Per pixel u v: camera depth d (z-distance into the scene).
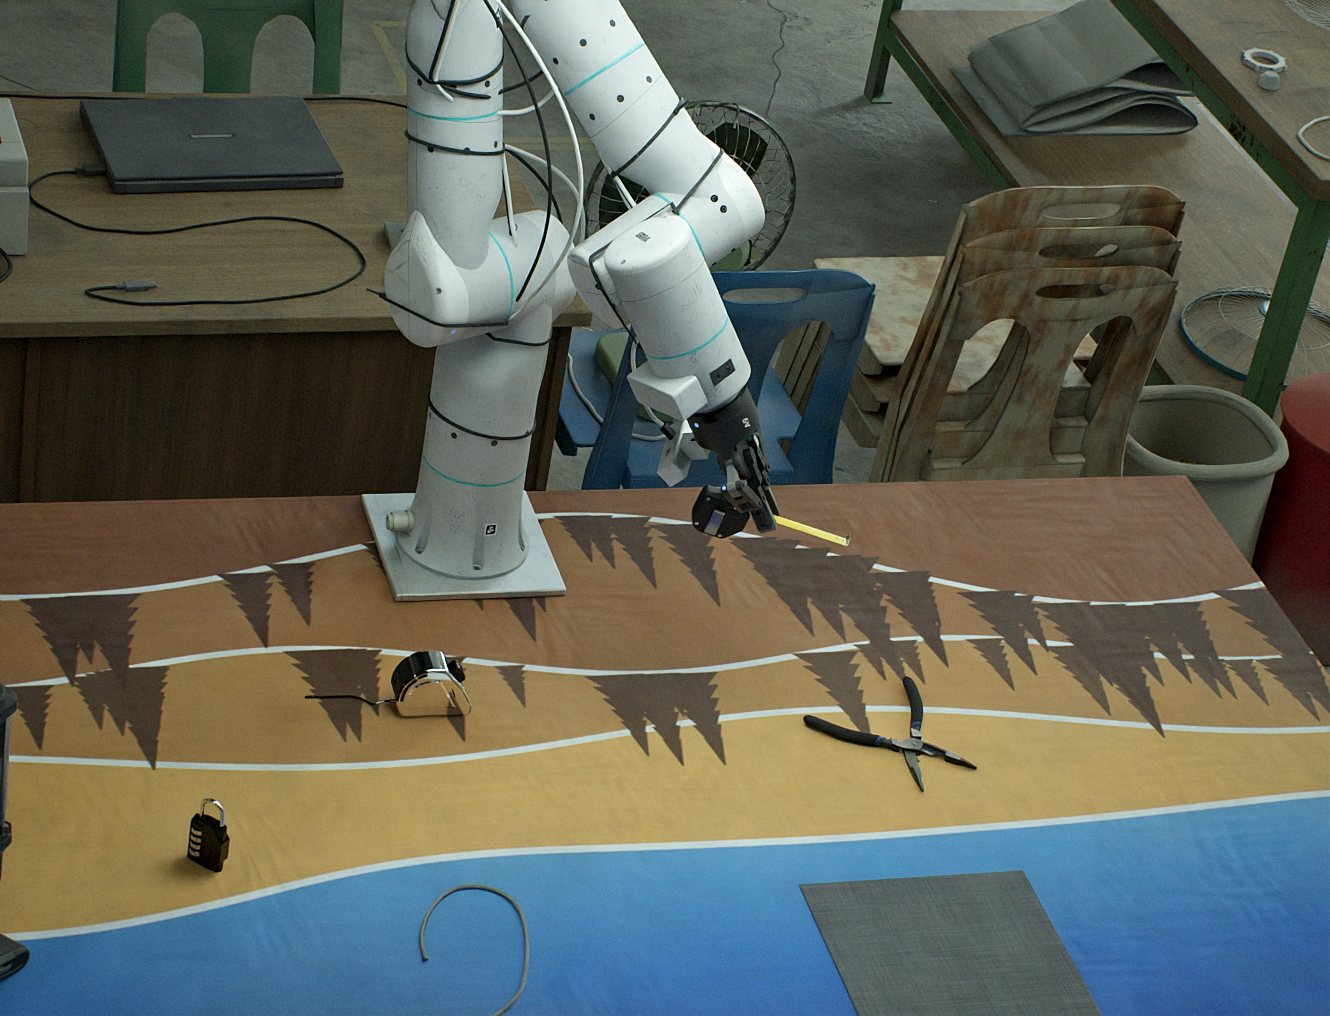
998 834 3.477
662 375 3.353
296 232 4.505
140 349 4.299
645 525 3.870
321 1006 3.082
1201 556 4.016
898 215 6.498
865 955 3.271
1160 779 3.610
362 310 4.356
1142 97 6.470
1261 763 3.667
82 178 4.531
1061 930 3.359
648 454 4.755
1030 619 3.836
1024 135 6.432
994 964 3.293
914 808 3.491
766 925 3.287
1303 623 5.328
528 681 3.568
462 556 3.688
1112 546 4.002
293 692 3.483
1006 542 3.970
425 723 3.475
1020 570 3.922
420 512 3.699
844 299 4.577
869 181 6.604
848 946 3.278
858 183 6.588
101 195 4.500
